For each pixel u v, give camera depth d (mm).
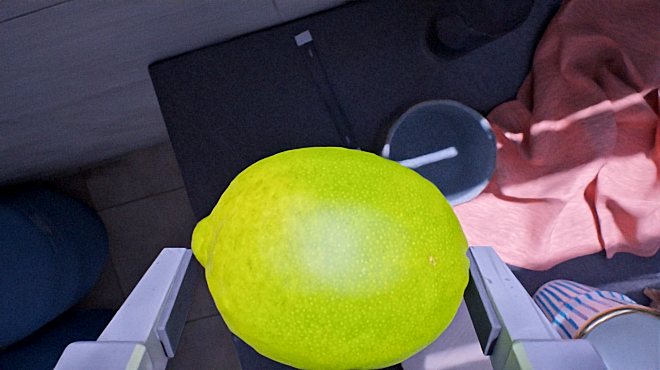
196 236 108
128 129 732
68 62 296
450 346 267
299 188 90
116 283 1279
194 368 1301
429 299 88
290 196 89
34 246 946
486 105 341
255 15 308
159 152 1229
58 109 432
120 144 942
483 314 99
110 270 1275
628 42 314
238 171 355
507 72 337
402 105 319
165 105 351
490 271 106
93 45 277
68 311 1295
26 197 1043
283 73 344
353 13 337
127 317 95
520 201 343
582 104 318
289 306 84
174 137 353
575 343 84
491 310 97
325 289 83
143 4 235
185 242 1256
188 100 350
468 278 106
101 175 1243
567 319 290
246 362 374
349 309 84
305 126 348
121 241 1263
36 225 971
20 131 489
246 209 92
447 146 330
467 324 265
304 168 94
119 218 1256
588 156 316
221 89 348
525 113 332
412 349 94
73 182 1249
